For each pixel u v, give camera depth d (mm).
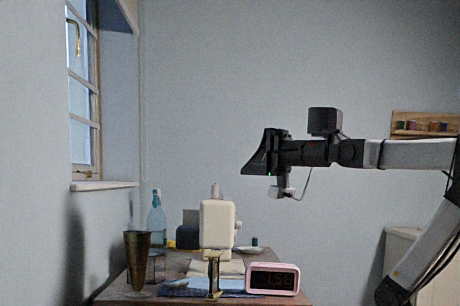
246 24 2193
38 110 1009
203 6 2167
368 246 2438
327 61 2247
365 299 2494
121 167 2108
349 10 2209
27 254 969
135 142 2162
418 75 2286
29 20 951
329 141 1146
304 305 1263
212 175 2319
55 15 1098
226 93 2247
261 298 1309
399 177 2378
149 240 1256
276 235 2397
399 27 2237
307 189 2361
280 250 2414
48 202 1081
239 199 2350
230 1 2169
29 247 978
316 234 2409
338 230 2412
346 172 2356
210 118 2265
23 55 927
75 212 1285
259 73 2239
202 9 2169
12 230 896
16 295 920
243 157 2311
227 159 2308
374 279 2475
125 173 2114
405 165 1074
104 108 2055
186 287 1371
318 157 1148
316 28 2215
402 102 2306
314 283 2459
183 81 2225
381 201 2396
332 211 2391
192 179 2316
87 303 1425
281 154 1176
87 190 1334
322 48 2234
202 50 2203
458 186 1016
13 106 888
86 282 1409
